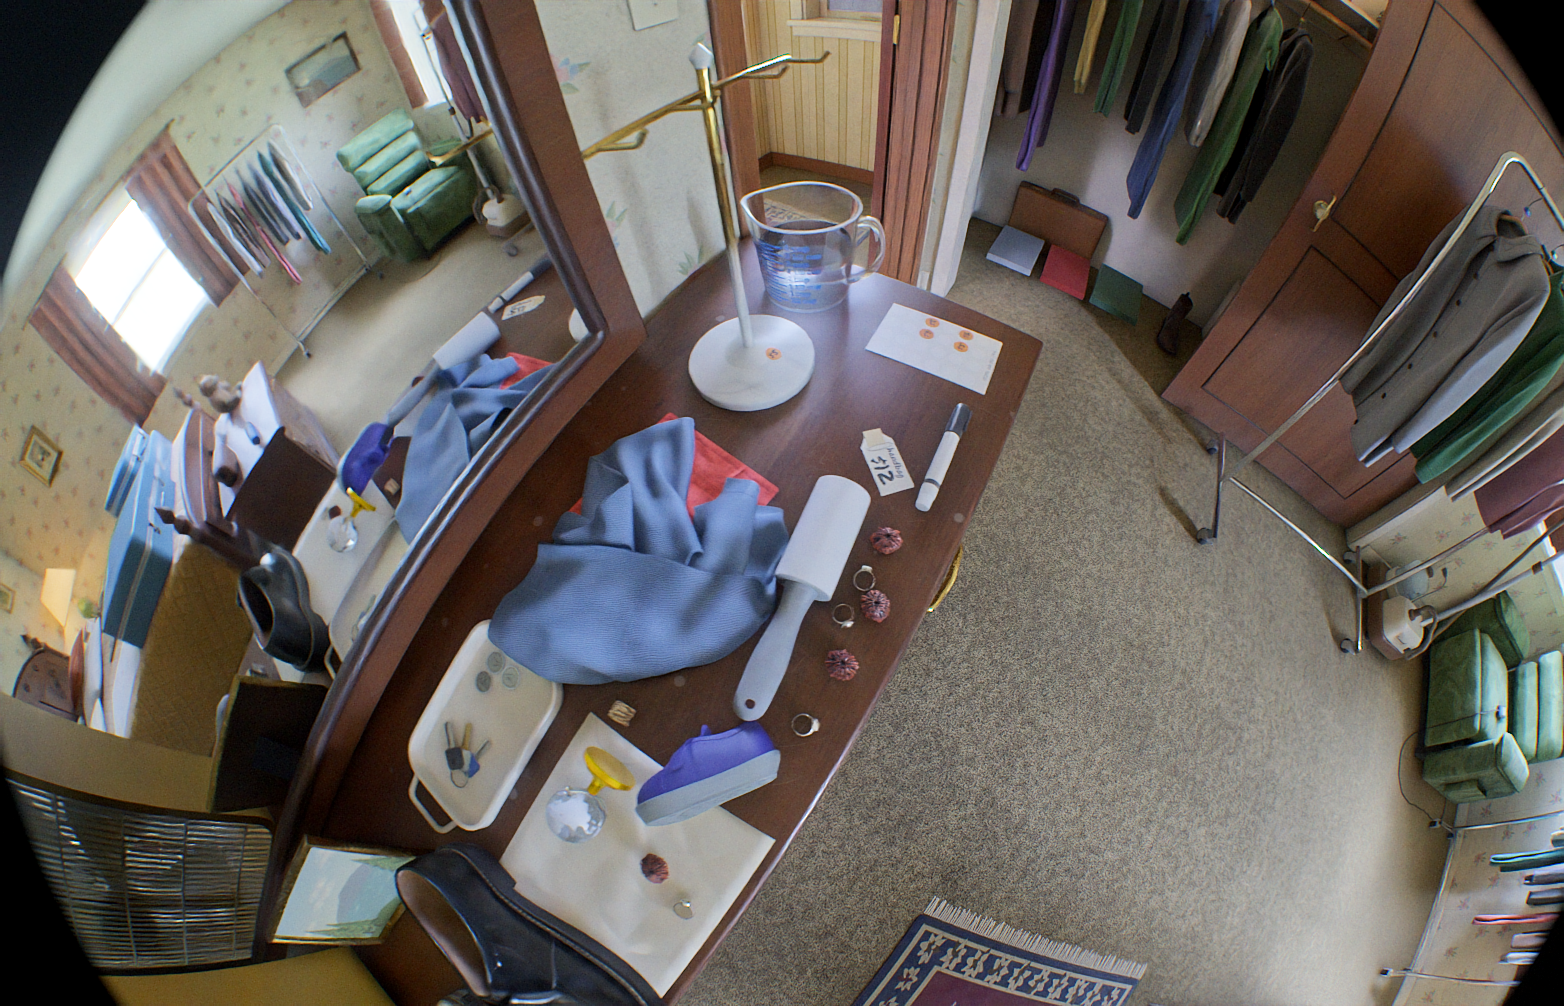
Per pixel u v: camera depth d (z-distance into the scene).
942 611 1.218
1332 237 0.614
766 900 0.922
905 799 1.023
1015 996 0.752
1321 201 0.568
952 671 1.152
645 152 0.430
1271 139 0.629
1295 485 1.302
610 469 0.472
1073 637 1.170
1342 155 0.420
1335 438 1.029
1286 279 0.826
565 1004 0.213
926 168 1.188
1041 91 1.004
